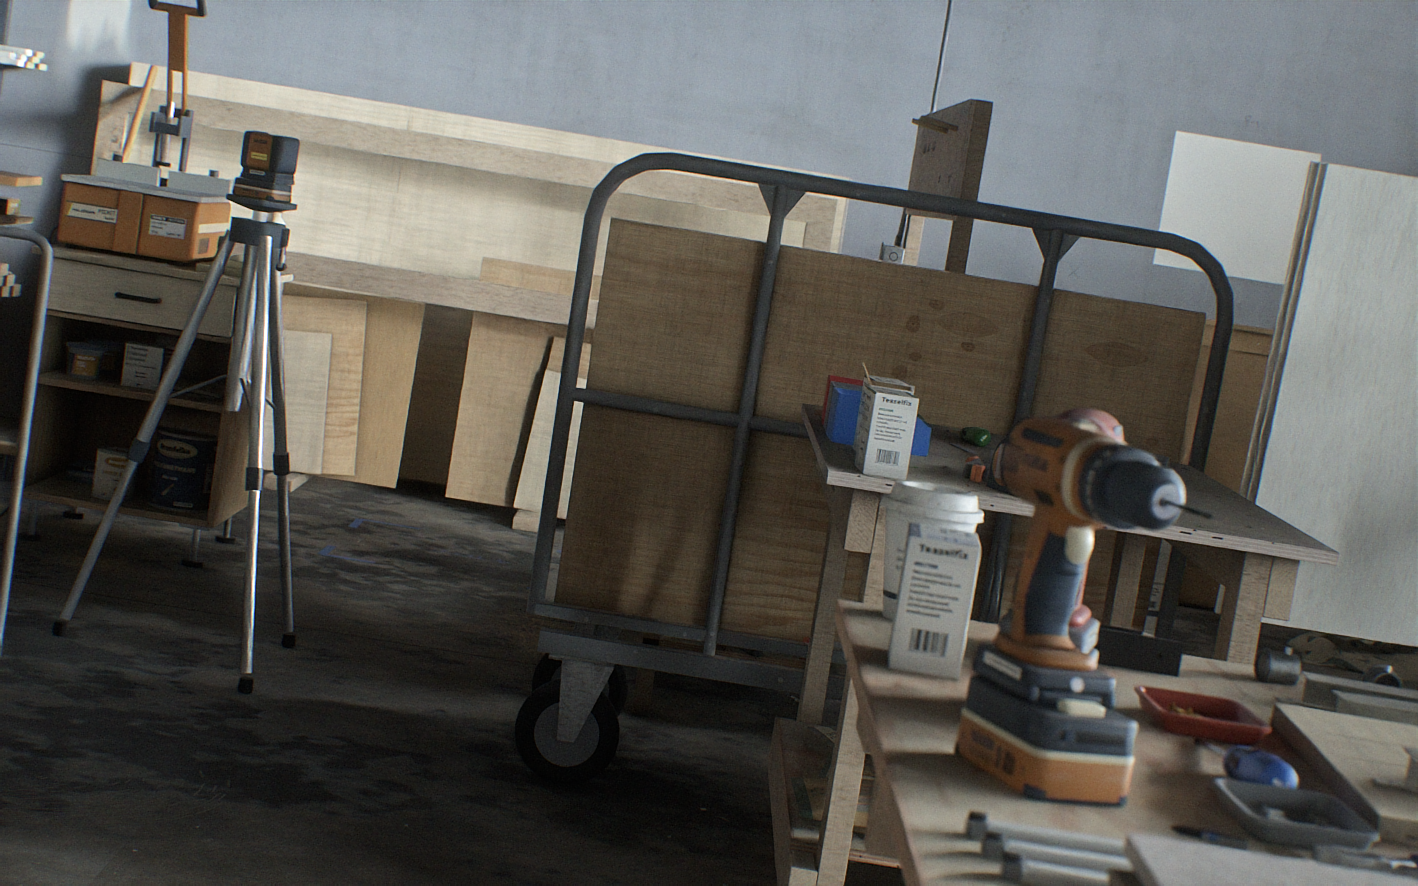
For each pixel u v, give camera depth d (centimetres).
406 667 570.5
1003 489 352.0
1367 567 679.7
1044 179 871.2
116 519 705.9
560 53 868.6
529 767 484.9
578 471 496.0
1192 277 873.9
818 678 445.7
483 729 521.4
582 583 500.7
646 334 490.1
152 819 417.5
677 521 497.6
